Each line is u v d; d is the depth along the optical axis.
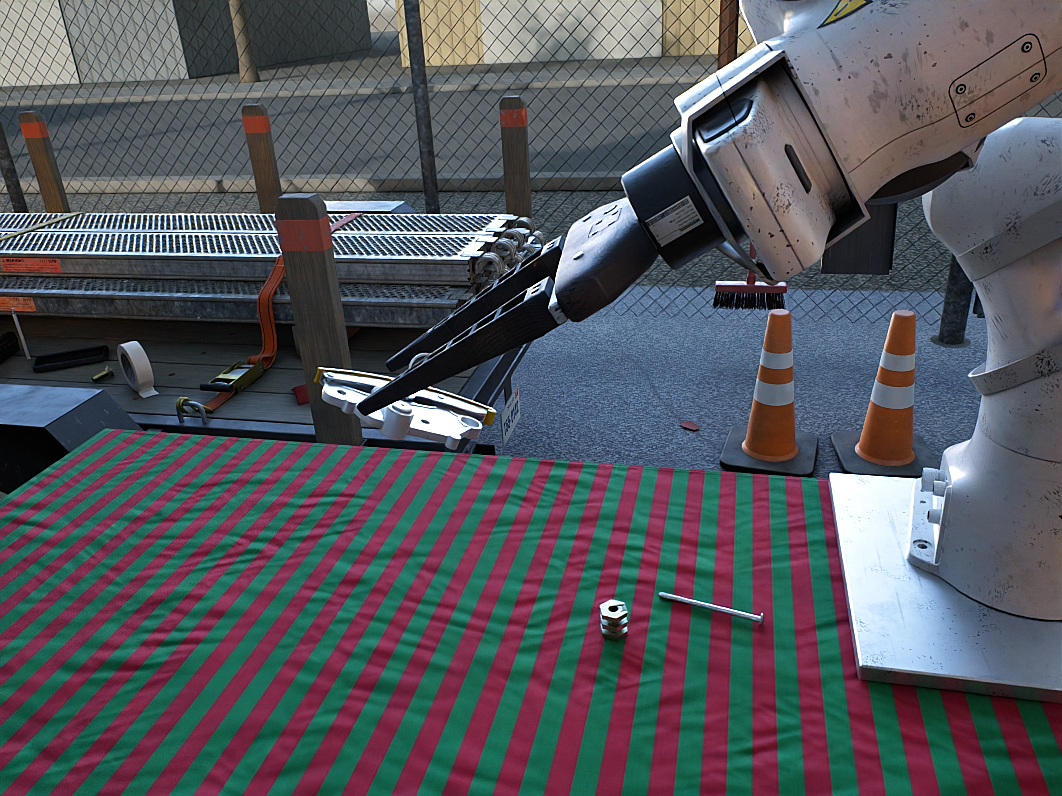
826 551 0.826
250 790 0.608
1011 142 0.621
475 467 1.012
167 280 2.350
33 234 2.627
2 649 0.760
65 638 0.769
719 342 3.401
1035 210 0.607
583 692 0.676
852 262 3.119
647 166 0.400
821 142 0.353
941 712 0.638
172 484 1.013
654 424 2.788
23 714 0.687
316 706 0.678
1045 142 0.606
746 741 0.624
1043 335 0.634
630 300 3.922
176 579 0.841
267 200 3.275
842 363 3.150
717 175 0.326
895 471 2.401
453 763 0.620
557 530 0.883
